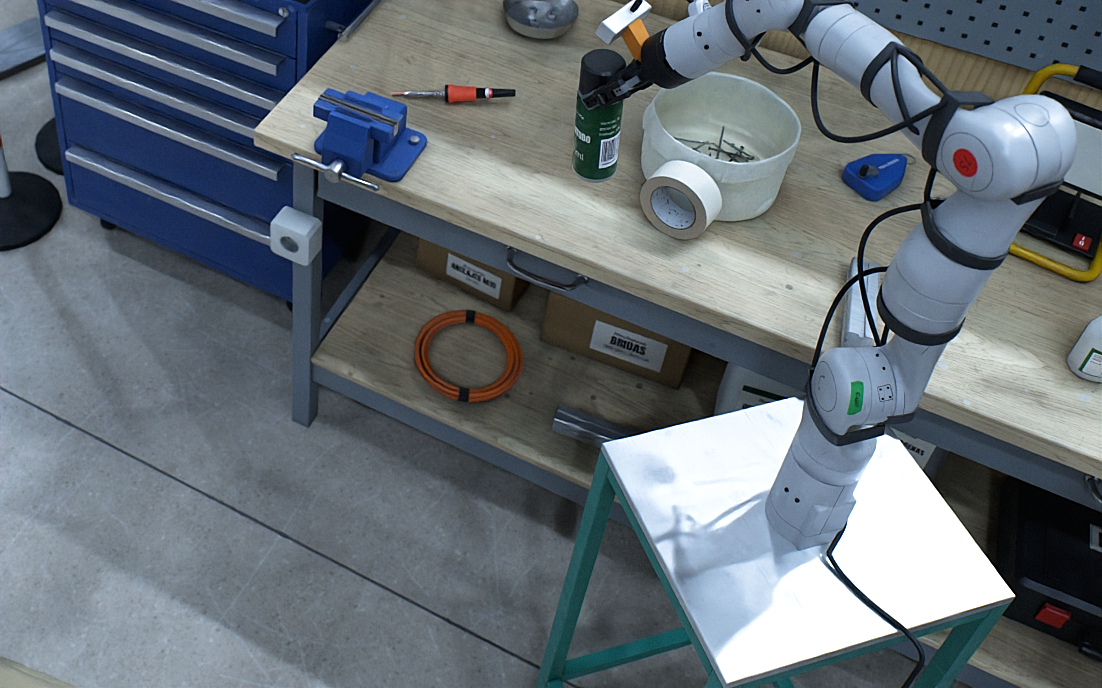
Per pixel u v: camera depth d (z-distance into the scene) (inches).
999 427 66.78
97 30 100.56
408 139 82.14
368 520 98.45
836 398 56.59
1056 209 79.01
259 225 105.10
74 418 105.00
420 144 81.79
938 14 85.05
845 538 63.86
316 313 96.88
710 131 84.66
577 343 99.61
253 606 92.37
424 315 103.12
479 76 88.83
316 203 88.68
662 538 63.44
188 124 102.81
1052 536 83.58
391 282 105.91
